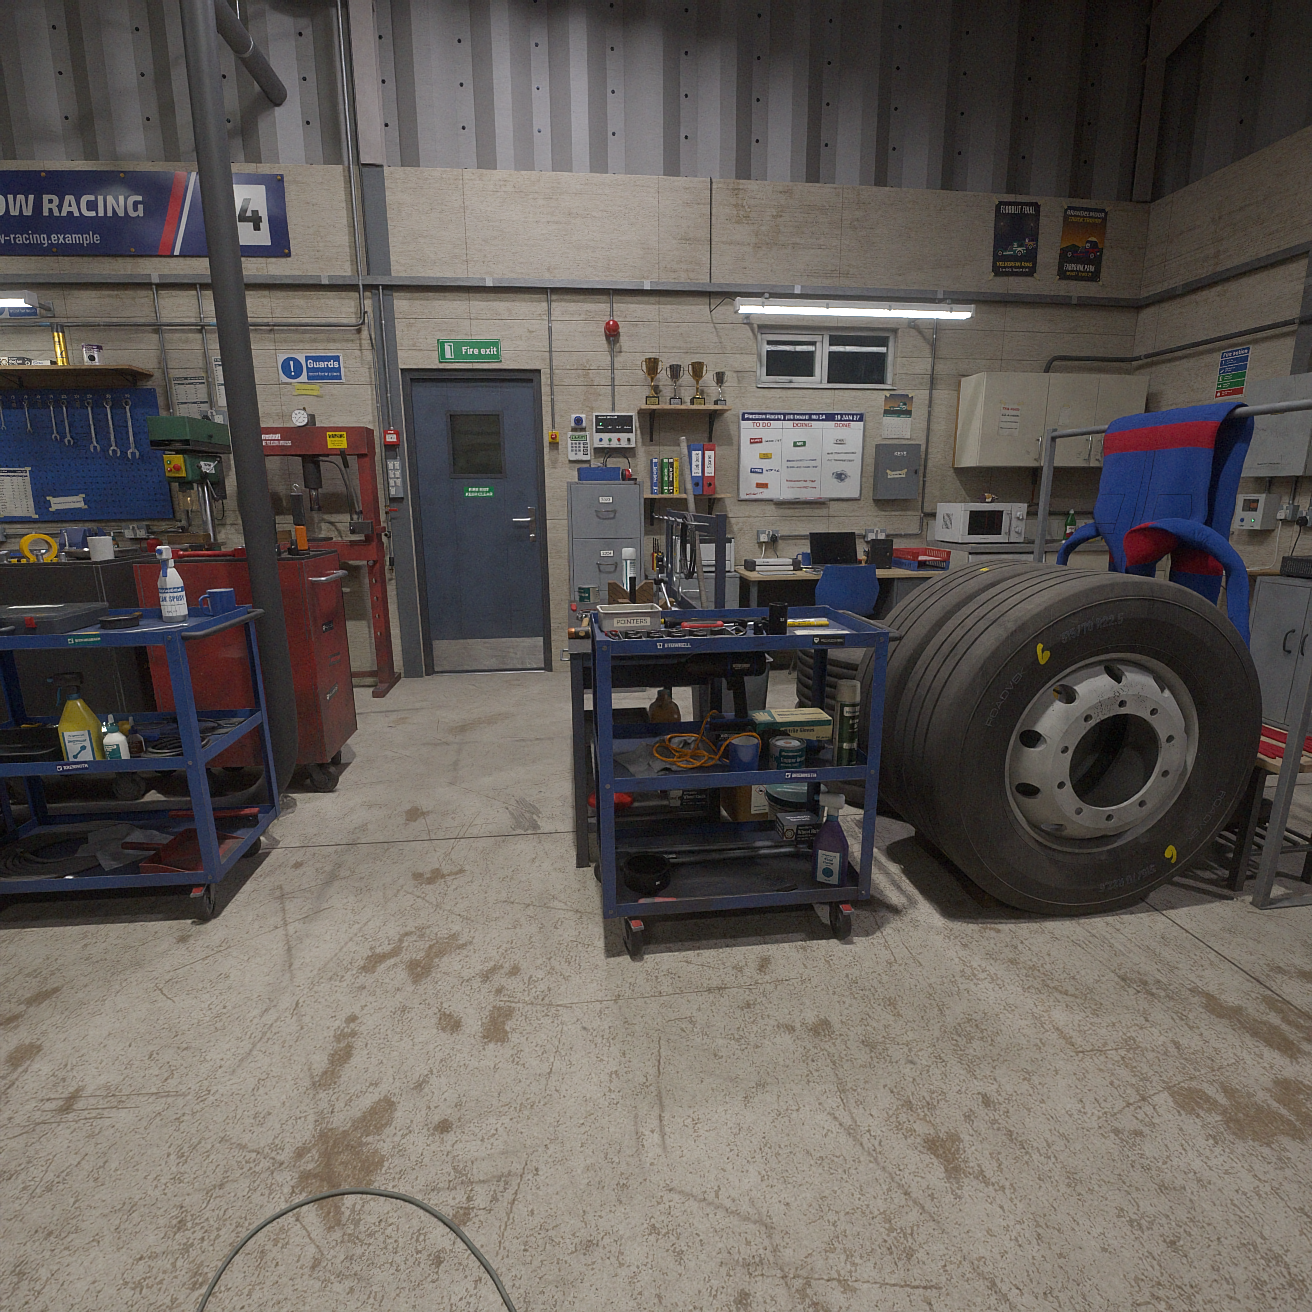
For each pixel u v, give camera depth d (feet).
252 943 6.515
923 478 16.552
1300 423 12.271
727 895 6.383
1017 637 6.022
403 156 14.207
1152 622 6.101
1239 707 6.400
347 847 8.338
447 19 13.743
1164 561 15.785
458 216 14.276
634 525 14.113
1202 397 14.726
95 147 13.394
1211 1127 4.480
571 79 14.042
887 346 16.125
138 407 14.316
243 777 10.470
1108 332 16.334
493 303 14.724
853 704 6.182
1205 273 14.504
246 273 14.068
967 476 16.732
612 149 14.662
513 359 15.013
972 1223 3.918
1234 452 7.114
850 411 16.017
